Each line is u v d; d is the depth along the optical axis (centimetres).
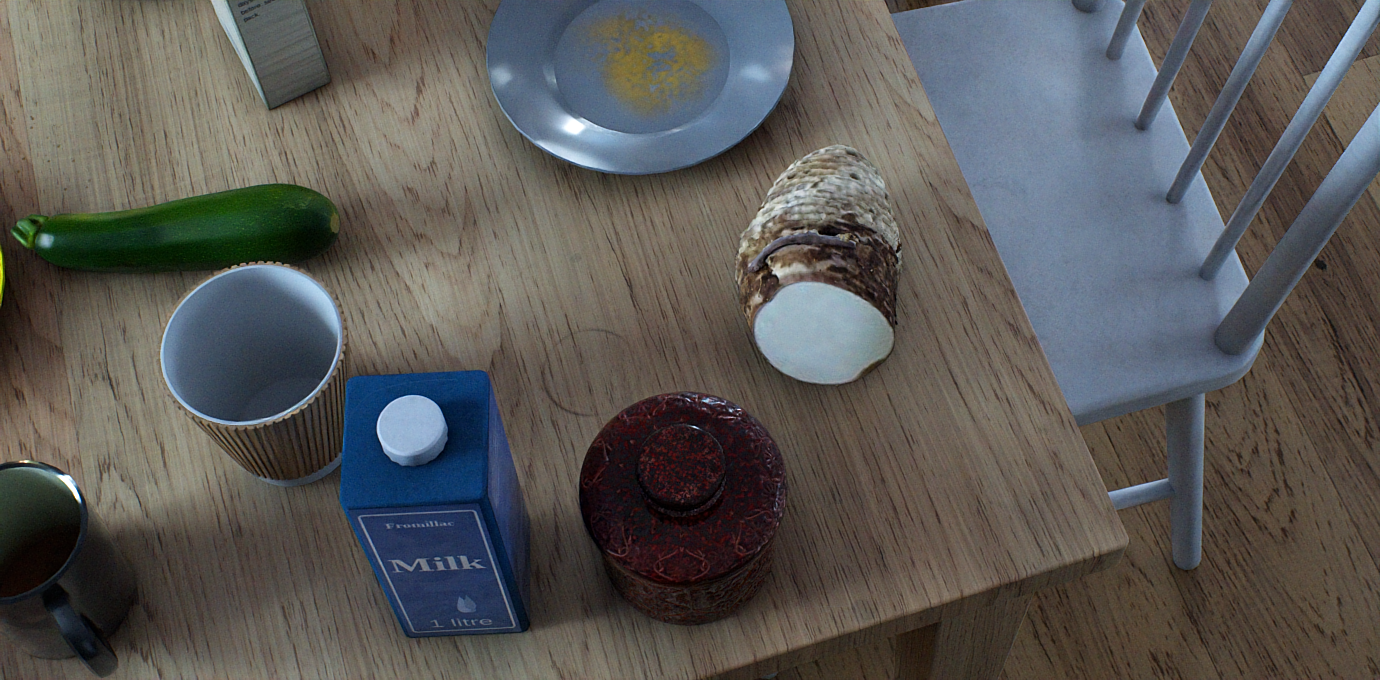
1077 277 150.8
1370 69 215.0
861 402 113.2
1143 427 194.2
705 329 116.0
